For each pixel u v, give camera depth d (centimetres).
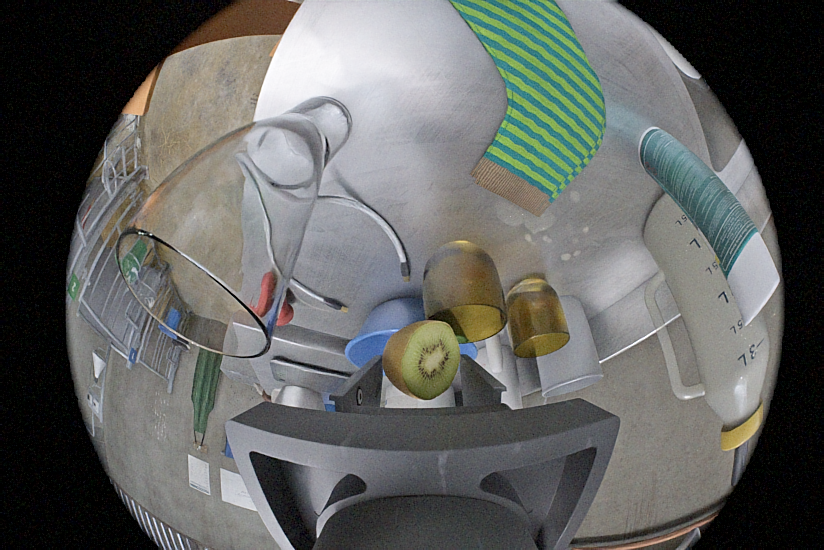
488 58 9.3
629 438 25.5
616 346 33.3
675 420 18.4
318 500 5.2
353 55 8.9
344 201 18.4
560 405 5.6
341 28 6.6
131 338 73.9
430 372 12.8
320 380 55.5
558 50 7.0
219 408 178.7
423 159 17.2
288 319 31.7
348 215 21.6
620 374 32.0
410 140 15.7
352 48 8.4
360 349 37.0
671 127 8.0
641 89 6.6
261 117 11.5
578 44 5.8
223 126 59.4
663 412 21.3
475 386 10.1
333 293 32.0
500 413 5.7
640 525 12.8
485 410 6.9
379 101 12.6
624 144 12.6
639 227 20.7
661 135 8.6
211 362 189.8
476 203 20.9
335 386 59.7
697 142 6.8
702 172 5.6
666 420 20.1
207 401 167.9
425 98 12.6
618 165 14.8
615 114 10.4
